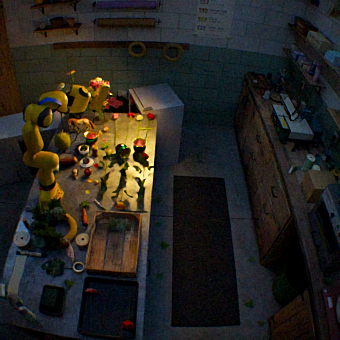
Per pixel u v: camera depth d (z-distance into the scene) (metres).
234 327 2.208
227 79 3.606
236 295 2.424
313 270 1.662
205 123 4.132
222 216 3.046
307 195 2.055
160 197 3.187
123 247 1.746
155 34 3.191
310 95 2.915
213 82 3.649
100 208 1.940
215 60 3.419
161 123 3.006
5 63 3.161
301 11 2.829
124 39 3.236
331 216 1.603
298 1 2.743
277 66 3.416
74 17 2.996
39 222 1.707
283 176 2.260
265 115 2.842
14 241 1.623
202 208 3.107
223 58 3.393
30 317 1.287
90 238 1.689
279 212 2.290
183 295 2.415
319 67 2.438
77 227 1.820
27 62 3.397
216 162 3.618
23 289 1.471
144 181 2.062
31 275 1.544
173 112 2.962
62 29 2.909
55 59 3.395
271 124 2.740
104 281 1.558
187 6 2.923
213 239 2.842
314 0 2.419
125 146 2.248
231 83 3.646
